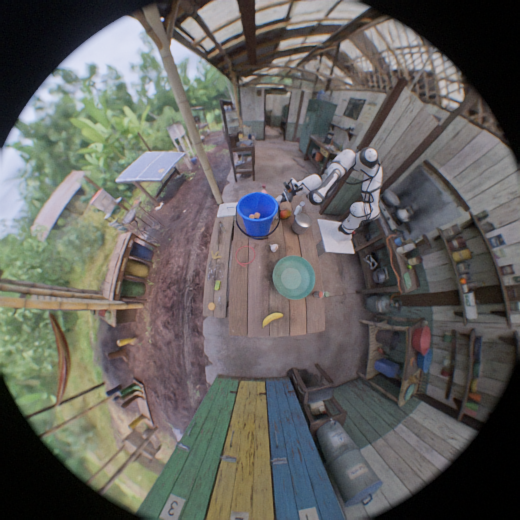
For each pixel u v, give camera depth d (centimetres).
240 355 114.7
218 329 126.0
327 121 137.3
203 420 36.3
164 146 328.1
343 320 123.2
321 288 69.8
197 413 41.3
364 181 36.4
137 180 123.3
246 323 64.2
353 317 123.1
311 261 76.3
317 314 64.4
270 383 89.0
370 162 27.0
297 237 82.7
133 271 119.1
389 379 53.8
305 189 54.3
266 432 31.5
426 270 50.0
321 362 106.1
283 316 65.1
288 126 269.3
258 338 122.2
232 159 162.4
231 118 96.0
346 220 60.5
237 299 69.1
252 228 67.9
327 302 133.3
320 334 119.8
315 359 108.5
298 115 218.8
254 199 68.6
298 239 83.3
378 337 85.7
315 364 104.5
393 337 73.1
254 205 73.7
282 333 61.6
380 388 47.1
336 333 118.1
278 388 79.9
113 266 89.7
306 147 232.4
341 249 74.7
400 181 64.4
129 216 117.2
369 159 26.2
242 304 68.1
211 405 53.0
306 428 30.3
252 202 70.5
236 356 114.2
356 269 146.5
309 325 62.4
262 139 343.5
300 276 72.6
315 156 225.4
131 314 118.4
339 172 38.3
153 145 265.3
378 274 114.7
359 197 114.2
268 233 82.2
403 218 63.9
